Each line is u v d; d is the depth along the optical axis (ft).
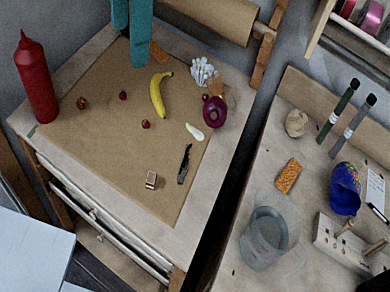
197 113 2.802
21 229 1.807
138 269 4.089
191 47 3.380
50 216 3.903
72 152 2.285
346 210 2.421
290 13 2.653
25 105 2.445
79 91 2.663
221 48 3.345
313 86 2.893
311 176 2.660
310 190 2.565
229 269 2.025
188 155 2.509
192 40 3.495
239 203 2.524
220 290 1.929
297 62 2.923
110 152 2.364
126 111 2.640
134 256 2.883
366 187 2.732
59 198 3.501
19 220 1.836
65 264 1.757
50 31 2.660
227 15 2.163
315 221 2.367
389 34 1.850
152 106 2.737
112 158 2.336
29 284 1.636
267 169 2.599
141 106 2.708
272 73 3.175
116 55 3.048
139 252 3.036
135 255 2.885
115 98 2.702
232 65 3.408
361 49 2.414
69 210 4.421
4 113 2.452
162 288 4.010
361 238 2.379
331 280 2.109
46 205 3.707
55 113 2.402
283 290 2.005
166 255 2.002
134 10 0.735
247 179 2.673
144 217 2.118
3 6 2.040
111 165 2.298
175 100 2.840
